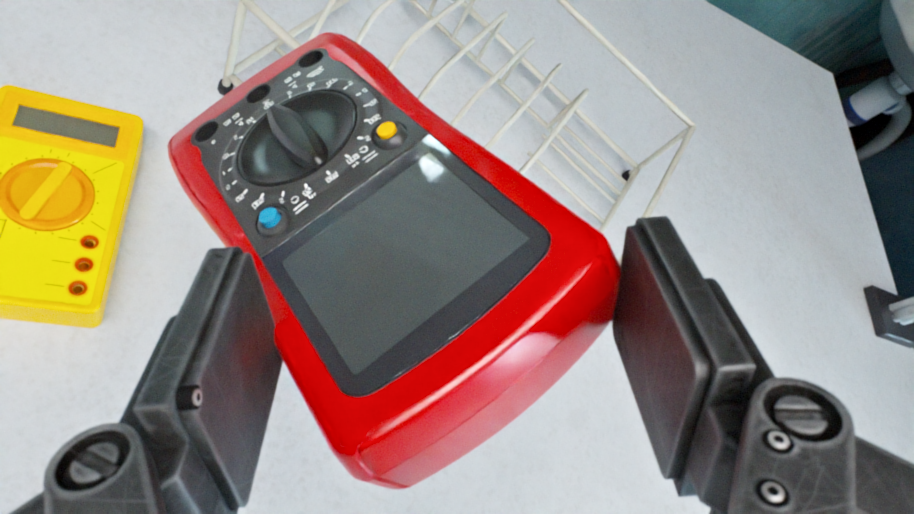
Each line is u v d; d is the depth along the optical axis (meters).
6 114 0.321
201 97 0.408
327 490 0.344
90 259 0.311
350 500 0.348
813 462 0.073
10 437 0.290
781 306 0.605
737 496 0.070
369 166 0.145
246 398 0.107
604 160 0.572
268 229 0.143
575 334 0.117
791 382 0.082
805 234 0.678
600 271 0.113
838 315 0.643
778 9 1.406
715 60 0.745
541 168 0.529
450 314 0.113
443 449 0.115
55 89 0.366
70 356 0.314
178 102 0.399
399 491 0.362
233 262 0.110
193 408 0.085
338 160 0.148
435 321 0.114
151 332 0.336
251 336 0.112
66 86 0.370
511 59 0.427
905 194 1.441
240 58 0.435
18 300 0.289
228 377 0.099
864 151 1.536
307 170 0.150
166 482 0.083
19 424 0.293
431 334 0.112
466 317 0.112
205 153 0.172
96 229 0.318
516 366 0.110
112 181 0.332
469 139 0.141
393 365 0.111
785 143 0.740
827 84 0.863
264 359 0.118
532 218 0.121
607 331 0.488
